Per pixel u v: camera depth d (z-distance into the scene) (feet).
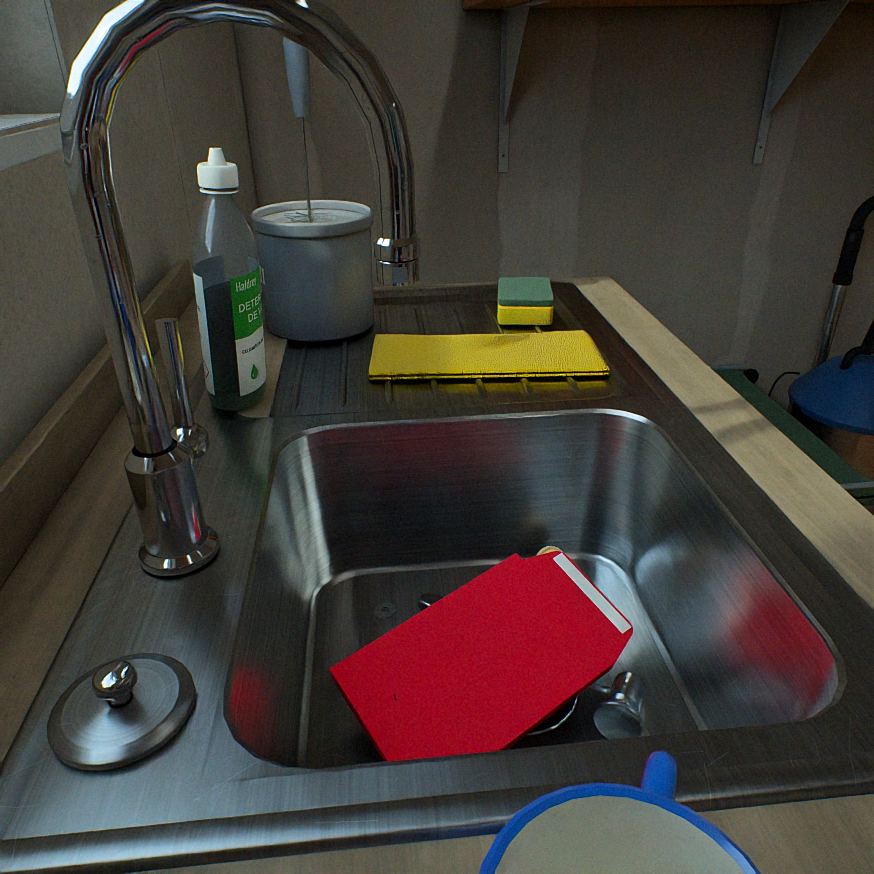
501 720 1.600
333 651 1.918
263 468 1.802
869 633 1.262
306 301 2.519
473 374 2.303
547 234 5.946
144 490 1.354
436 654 1.695
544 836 0.684
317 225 2.387
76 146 1.080
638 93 5.481
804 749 1.061
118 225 1.163
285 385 2.296
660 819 0.672
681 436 1.911
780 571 1.418
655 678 1.817
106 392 2.032
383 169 1.144
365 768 1.045
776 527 1.542
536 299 2.676
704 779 1.015
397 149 1.128
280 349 2.538
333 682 1.824
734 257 6.206
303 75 2.258
